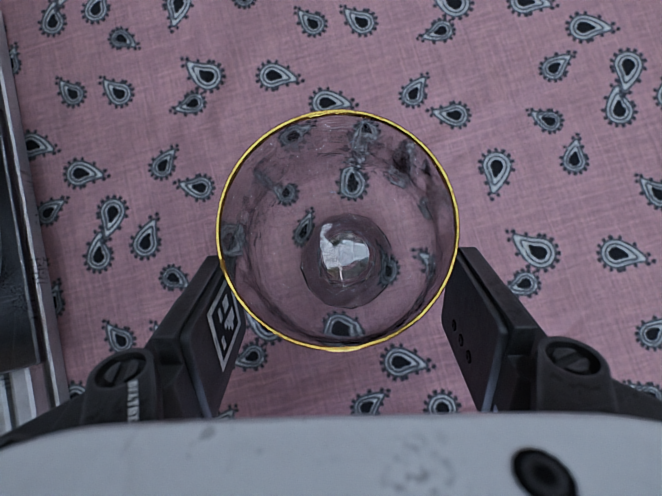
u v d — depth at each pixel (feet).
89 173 0.896
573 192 0.819
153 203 0.877
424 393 0.793
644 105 0.830
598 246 0.803
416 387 0.795
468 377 0.313
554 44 0.858
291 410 0.806
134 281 0.860
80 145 0.905
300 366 0.815
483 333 0.276
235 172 0.306
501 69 0.860
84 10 0.944
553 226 0.814
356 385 0.804
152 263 0.862
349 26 0.895
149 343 0.277
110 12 0.939
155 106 0.904
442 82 0.865
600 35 0.854
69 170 0.900
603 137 0.828
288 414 0.806
